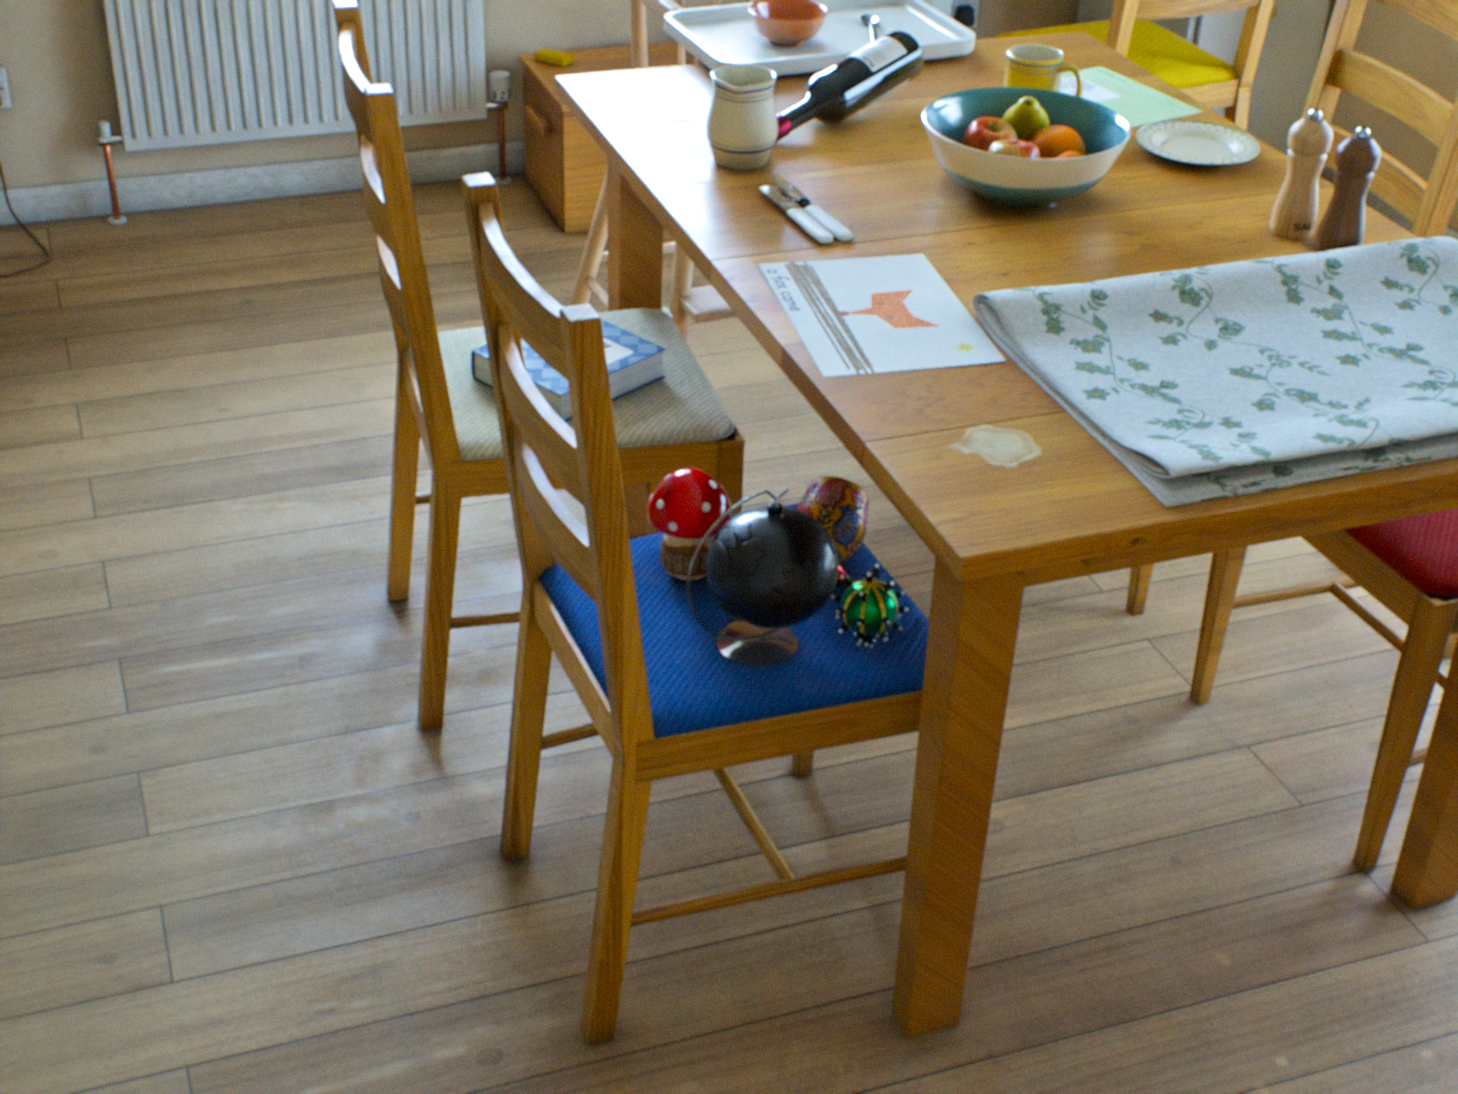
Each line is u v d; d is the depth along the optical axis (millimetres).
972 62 3013
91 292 3938
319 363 3707
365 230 4249
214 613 2988
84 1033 2256
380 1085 2205
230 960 2363
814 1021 2309
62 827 2559
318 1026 2277
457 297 3975
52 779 2641
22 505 3236
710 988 2350
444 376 2470
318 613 2997
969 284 2310
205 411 3531
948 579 1965
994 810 2650
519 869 2518
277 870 2502
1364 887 2542
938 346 2165
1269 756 2771
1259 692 2902
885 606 2138
